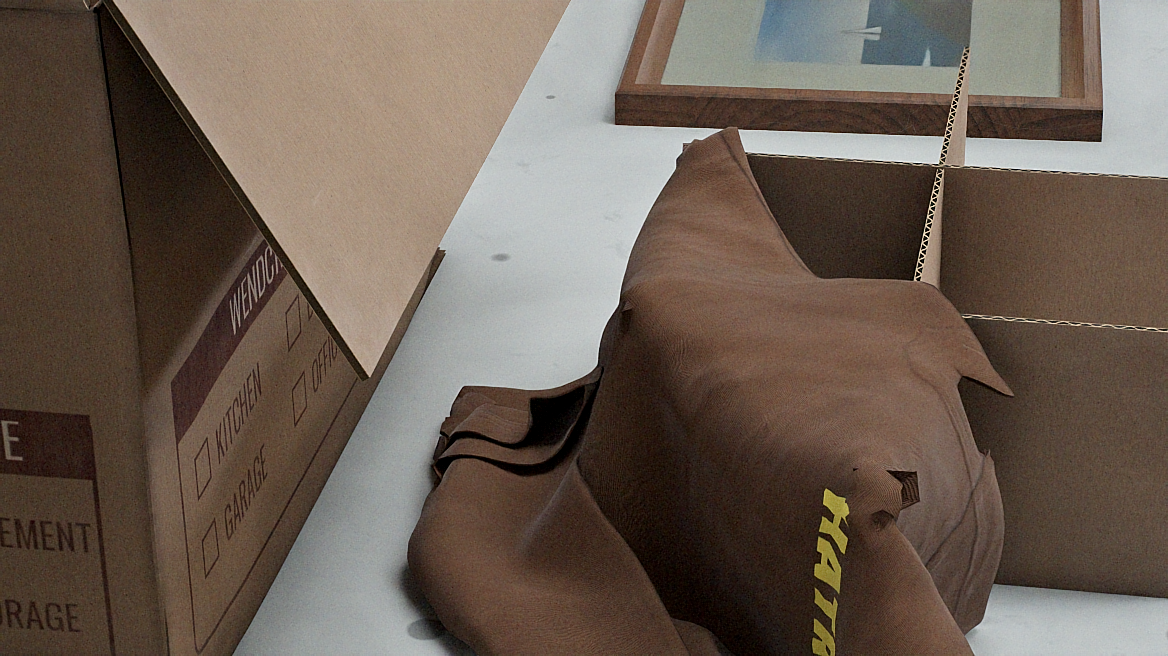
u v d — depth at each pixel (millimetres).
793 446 991
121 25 895
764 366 1031
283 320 1103
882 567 942
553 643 1045
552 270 1344
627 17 1618
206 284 1010
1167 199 1157
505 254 1360
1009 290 1188
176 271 974
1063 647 1064
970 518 1026
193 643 1025
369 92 1020
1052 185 1164
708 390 1035
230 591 1061
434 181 1037
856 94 1468
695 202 1155
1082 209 1166
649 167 1442
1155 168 1427
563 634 1051
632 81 1489
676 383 1049
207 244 1007
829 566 971
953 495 1012
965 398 1069
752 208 1149
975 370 1034
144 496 972
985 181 1168
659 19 1566
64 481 974
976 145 1456
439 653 1070
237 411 1057
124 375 950
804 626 997
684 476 1062
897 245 1188
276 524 1110
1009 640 1069
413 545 1102
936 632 940
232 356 1048
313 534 1145
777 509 995
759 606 1033
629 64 1509
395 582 1113
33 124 914
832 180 1181
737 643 1058
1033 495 1082
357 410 1216
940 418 1009
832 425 989
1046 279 1182
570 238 1374
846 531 956
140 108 930
